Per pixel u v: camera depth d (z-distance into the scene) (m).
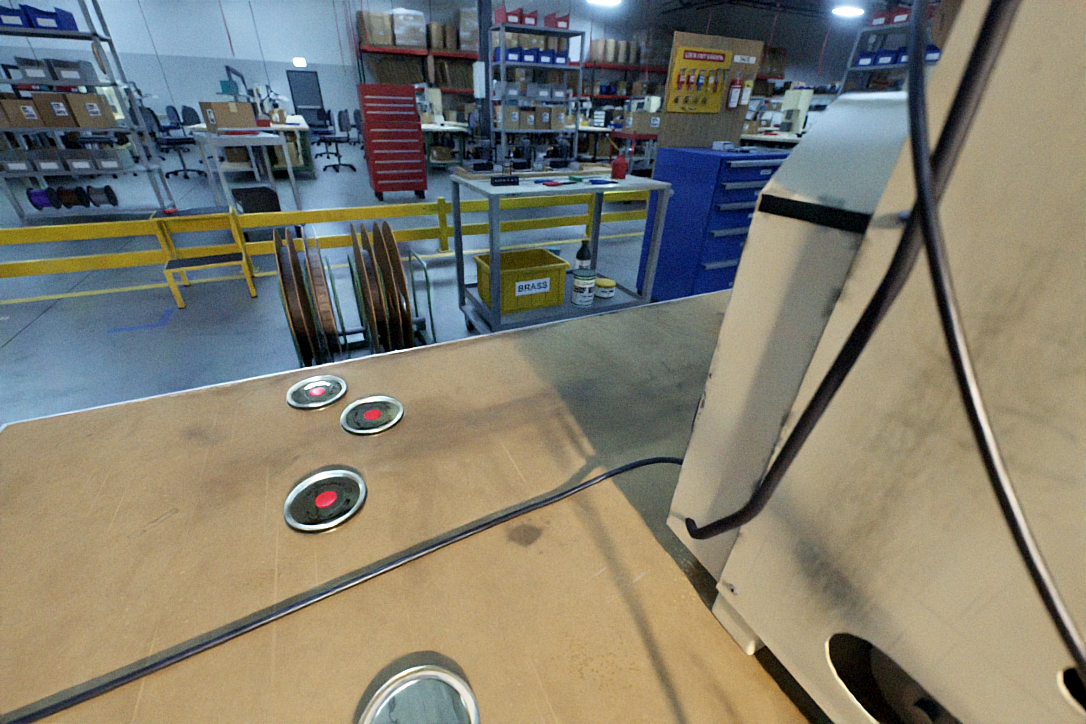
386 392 0.580
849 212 0.189
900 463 0.187
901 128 0.186
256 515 0.403
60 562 0.358
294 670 0.293
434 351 0.681
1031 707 0.164
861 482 0.204
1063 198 0.132
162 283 2.983
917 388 0.176
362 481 0.431
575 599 0.340
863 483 0.203
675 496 0.342
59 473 0.443
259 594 0.338
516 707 0.277
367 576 0.347
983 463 0.146
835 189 0.196
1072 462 0.141
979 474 0.164
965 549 0.172
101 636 0.309
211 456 0.469
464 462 0.469
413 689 0.282
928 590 0.187
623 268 3.477
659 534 0.394
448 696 0.279
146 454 0.469
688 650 0.309
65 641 0.306
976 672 0.177
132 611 0.325
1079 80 0.125
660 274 2.680
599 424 0.530
